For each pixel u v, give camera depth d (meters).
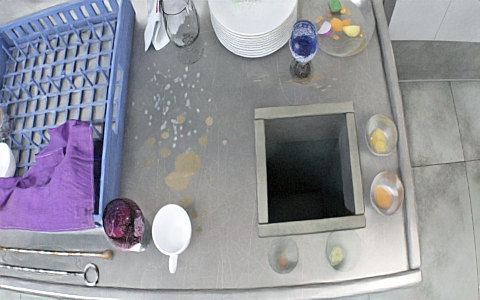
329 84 0.910
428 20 1.388
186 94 0.940
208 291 0.782
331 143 1.303
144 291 0.793
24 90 0.945
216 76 0.946
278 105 0.907
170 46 0.986
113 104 0.864
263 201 0.833
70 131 0.848
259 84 0.928
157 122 0.926
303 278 0.789
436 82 1.794
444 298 1.493
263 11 0.886
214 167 0.880
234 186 0.862
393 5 1.196
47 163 0.890
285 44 0.953
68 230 0.785
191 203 0.861
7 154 0.915
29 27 1.004
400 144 0.827
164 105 0.938
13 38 1.033
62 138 0.870
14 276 0.847
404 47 1.553
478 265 1.508
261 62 0.945
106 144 0.817
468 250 1.537
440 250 1.559
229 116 0.912
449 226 1.583
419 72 1.718
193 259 0.824
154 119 0.930
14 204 0.799
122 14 0.927
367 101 0.888
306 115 0.882
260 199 0.835
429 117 1.745
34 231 0.878
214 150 0.891
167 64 0.971
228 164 0.878
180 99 0.938
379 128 0.863
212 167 0.880
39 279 0.840
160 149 0.905
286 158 1.394
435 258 1.552
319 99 0.901
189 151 0.897
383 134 0.859
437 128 1.724
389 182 0.818
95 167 0.910
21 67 1.037
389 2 1.185
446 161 1.672
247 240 0.825
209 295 0.777
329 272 0.787
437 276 1.527
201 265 0.819
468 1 1.260
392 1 1.179
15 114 0.976
